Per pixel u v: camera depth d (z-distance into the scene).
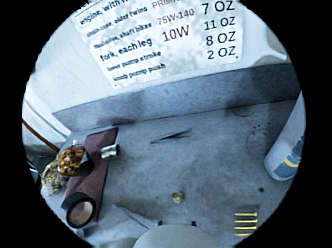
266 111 0.283
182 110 0.347
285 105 0.275
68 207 0.189
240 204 0.185
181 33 0.209
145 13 0.189
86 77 0.297
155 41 0.223
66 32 0.214
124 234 0.202
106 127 0.433
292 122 0.122
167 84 0.290
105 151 0.309
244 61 0.236
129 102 0.342
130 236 0.198
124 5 0.179
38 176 0.369
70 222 0.186
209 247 0.070
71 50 0.245
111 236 0.204
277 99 0.286
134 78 0.287
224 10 0.172
